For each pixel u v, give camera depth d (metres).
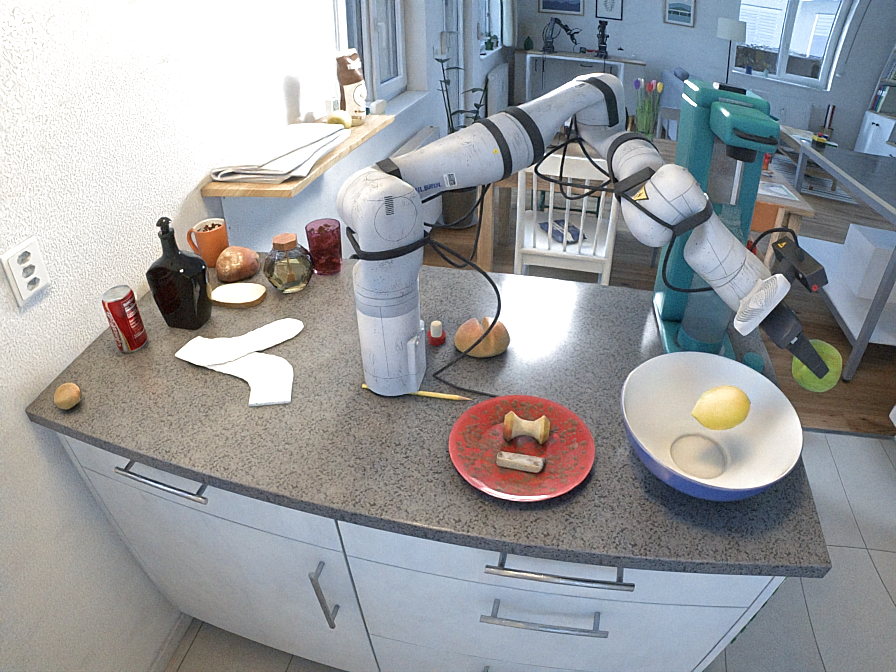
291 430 0.794
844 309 2.250
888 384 2.105
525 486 0.689
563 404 0.827
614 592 0.717
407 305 0.767
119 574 1.093
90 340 0.994
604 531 0.632
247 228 1.554
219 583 1.057
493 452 0.743
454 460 0.716
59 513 0.912
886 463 1.714
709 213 0.579
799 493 0.640
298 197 1.836
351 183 0.704
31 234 0.801
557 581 0.654
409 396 0.853
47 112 0.777
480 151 0.735
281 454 0.754
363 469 0.731
